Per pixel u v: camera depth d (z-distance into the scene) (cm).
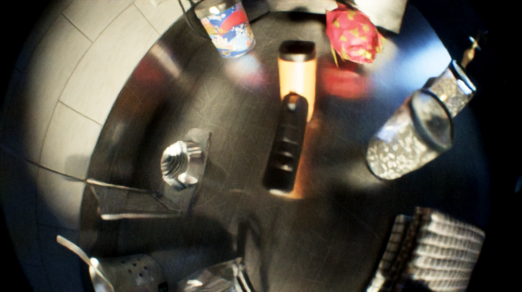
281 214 18.2
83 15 6.4
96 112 16.8
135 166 26.7
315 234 16.6
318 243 16.2
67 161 13.0
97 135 18.0
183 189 21.9
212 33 22.6
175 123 26.6
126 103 21.4
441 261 6.3
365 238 14.8
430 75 16.8
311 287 14.7
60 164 11.7
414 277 7.3
